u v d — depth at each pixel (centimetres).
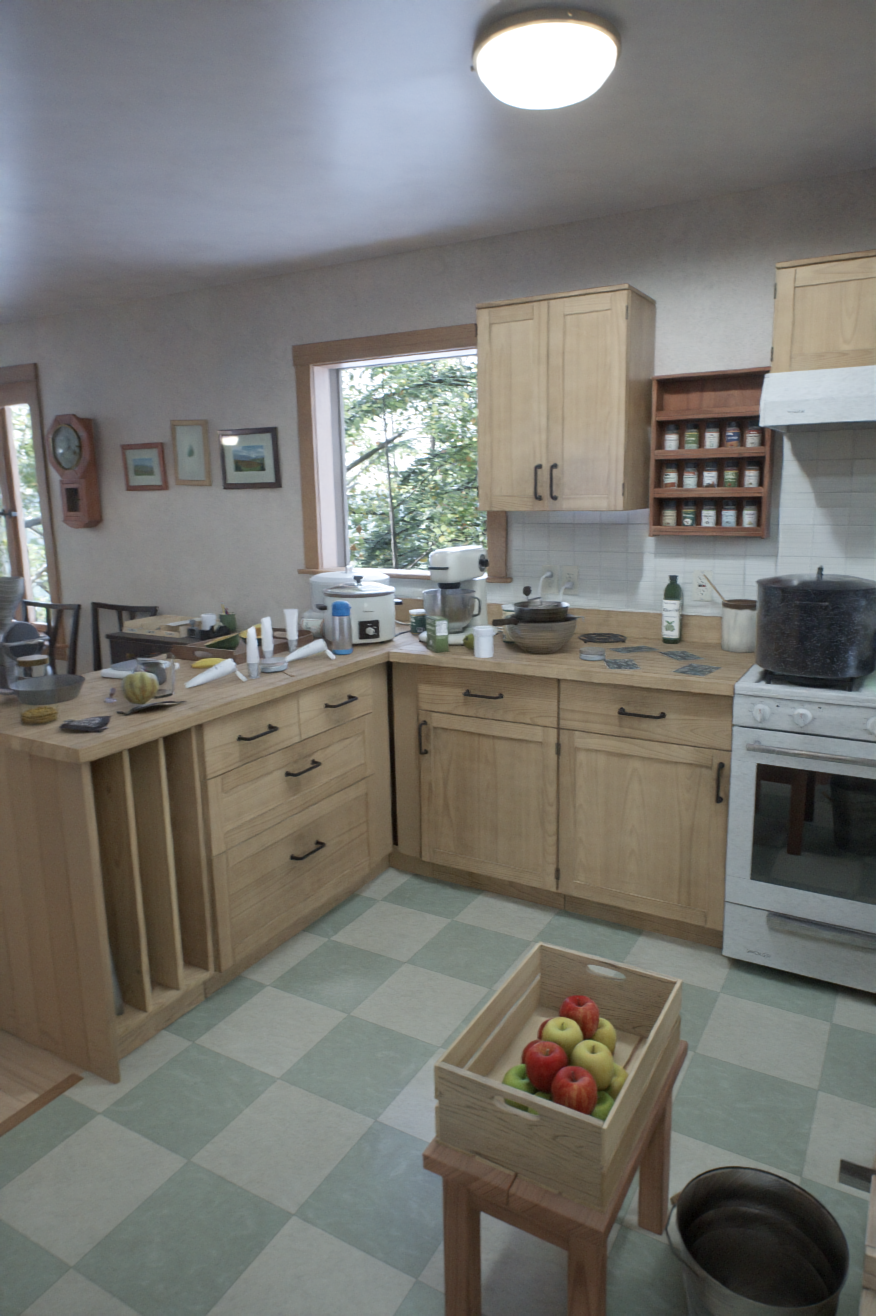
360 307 359.8
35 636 248.4
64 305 432.7
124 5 166.4
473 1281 146.9
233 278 383.6
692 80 202.0
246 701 243.8
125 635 414.7
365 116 218.3
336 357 367.9
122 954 227.3
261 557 411.9
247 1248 169.1
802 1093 208.9
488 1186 135.1
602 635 320.8
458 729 301.0
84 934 211.3
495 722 292.9
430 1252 167.5
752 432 284.1
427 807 313.8
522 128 227.4
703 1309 136.6
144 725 214.8
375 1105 207.5
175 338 414.7
